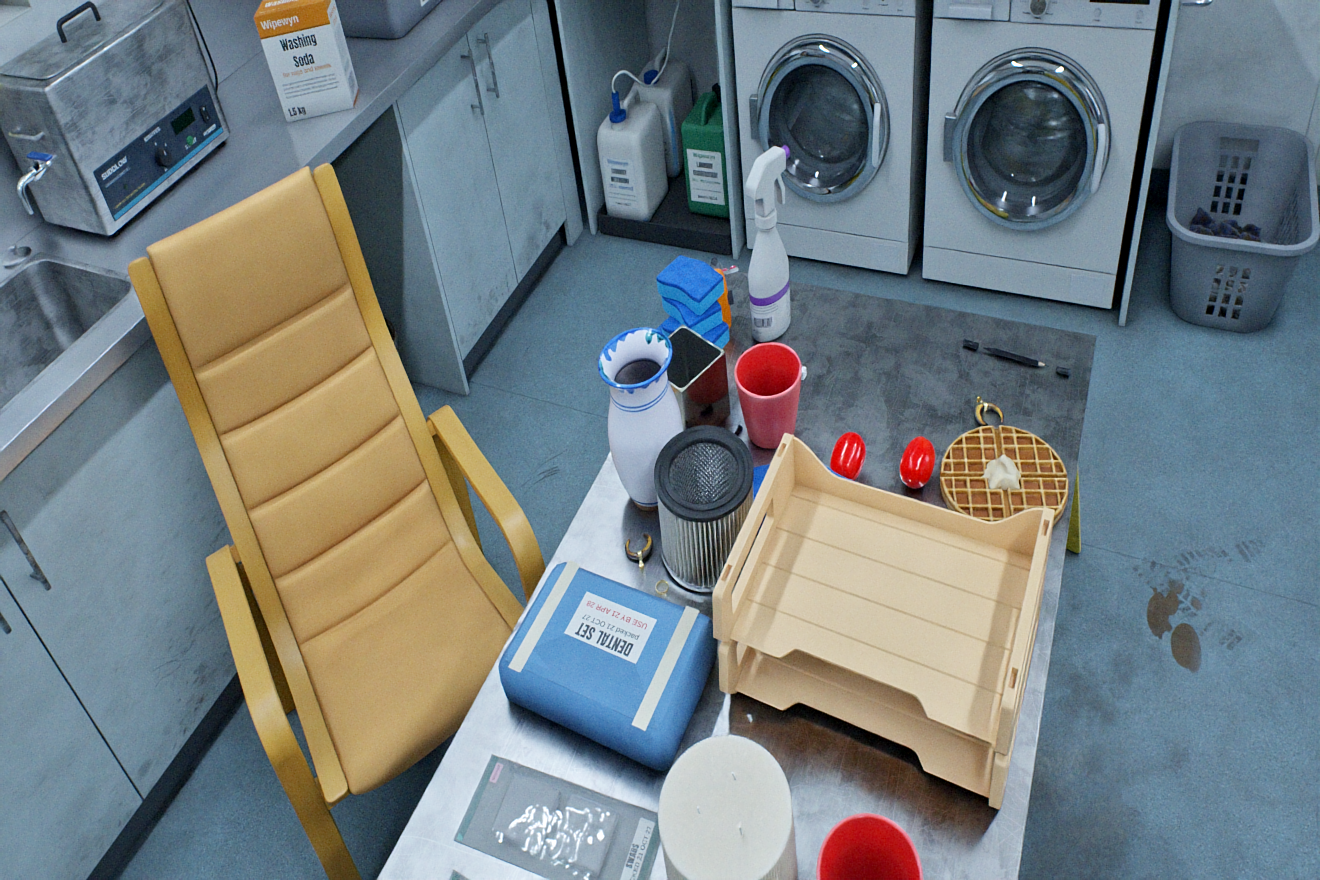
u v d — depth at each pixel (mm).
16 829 1985
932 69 2871
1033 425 1444
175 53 2355
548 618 1264
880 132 3003
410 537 2279
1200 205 3200
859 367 1588
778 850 974
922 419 1488
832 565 1206
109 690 2140
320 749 1937
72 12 2235
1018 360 1537
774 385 1530
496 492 2088
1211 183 3160
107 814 2179
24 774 1984
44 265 2283
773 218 1565
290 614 2184
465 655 1967
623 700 1166
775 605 1177
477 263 3185
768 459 1483
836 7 2907
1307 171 2865
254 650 1905
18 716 1956
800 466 1285
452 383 3235
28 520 1919
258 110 2653
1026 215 2923
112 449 2066
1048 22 2656
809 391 1569
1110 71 2651
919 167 3207
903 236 3197
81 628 2057
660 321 3338
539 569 2031
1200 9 2999
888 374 1566
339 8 2848
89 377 1949
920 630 1125
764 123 3167
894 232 3205
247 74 2838
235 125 2612
